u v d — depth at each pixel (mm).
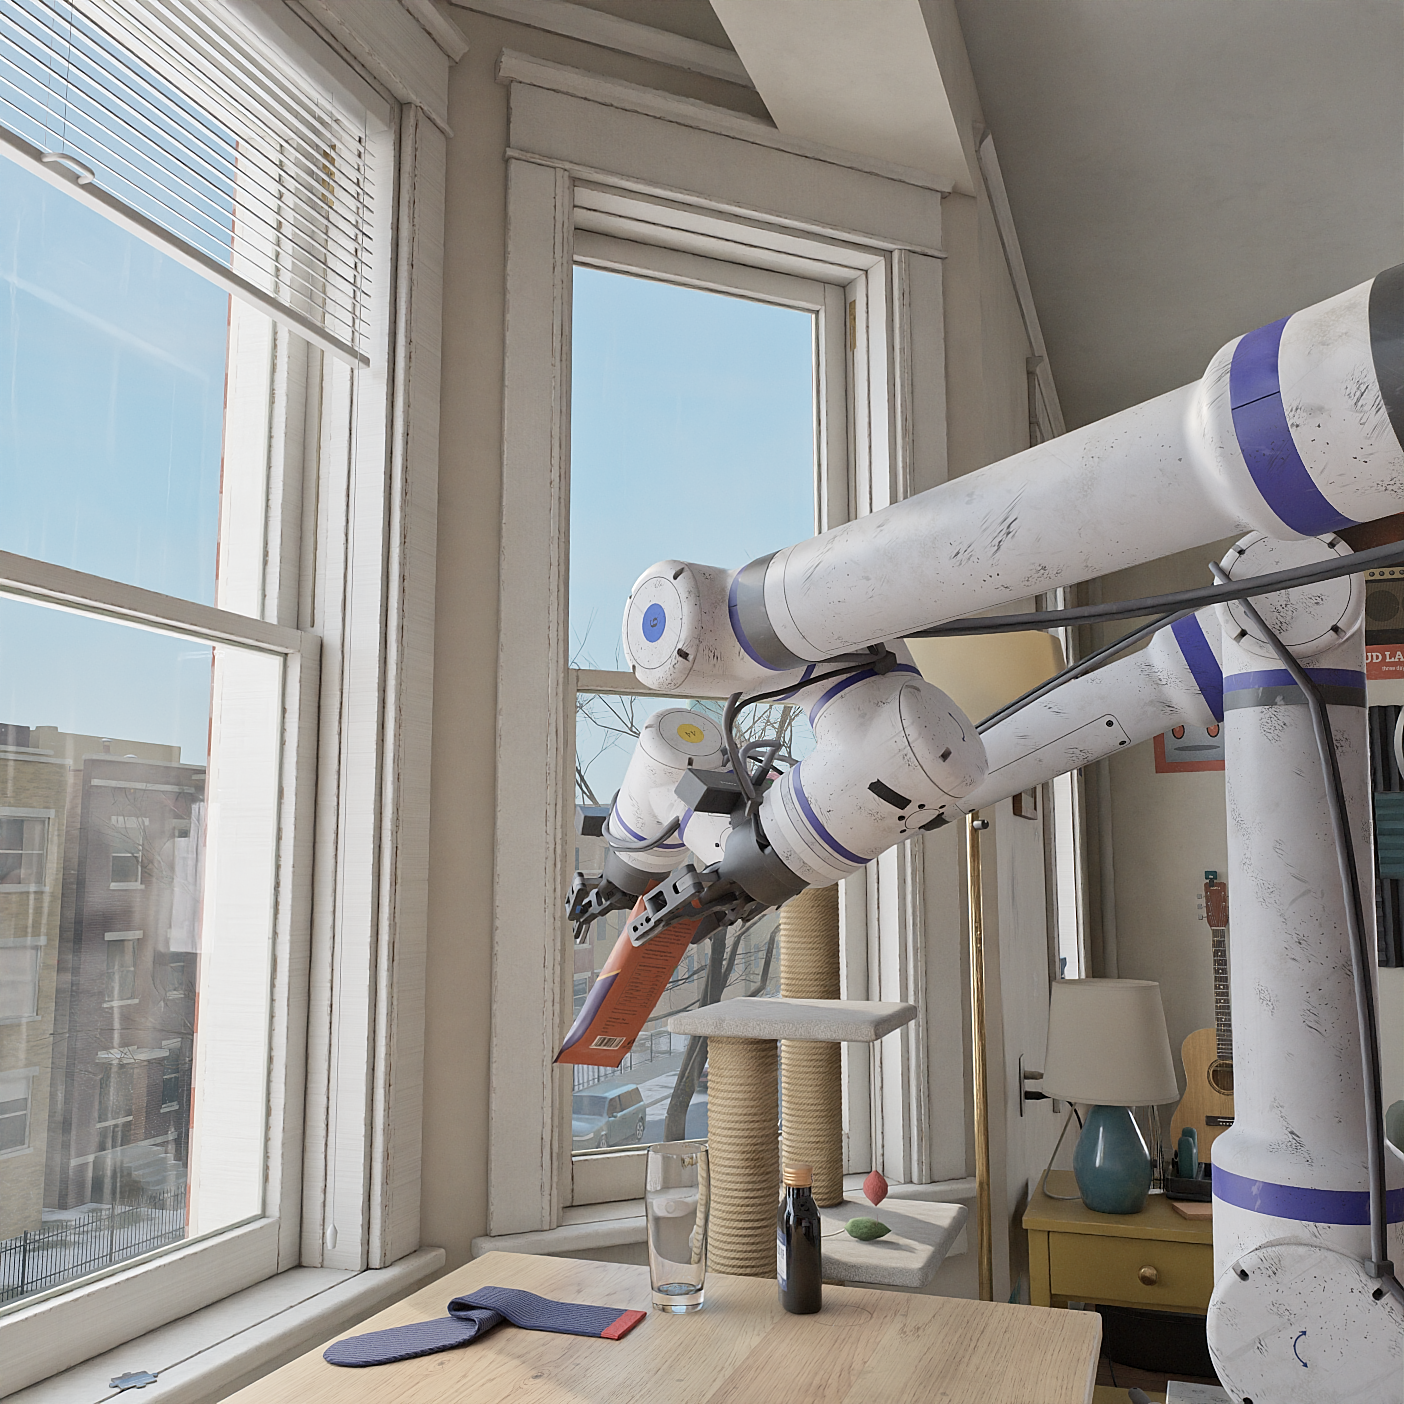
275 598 1928
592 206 2330
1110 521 742
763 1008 1753
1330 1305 1056
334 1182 1752
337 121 2059
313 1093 1858
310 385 2015
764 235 2437
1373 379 611
